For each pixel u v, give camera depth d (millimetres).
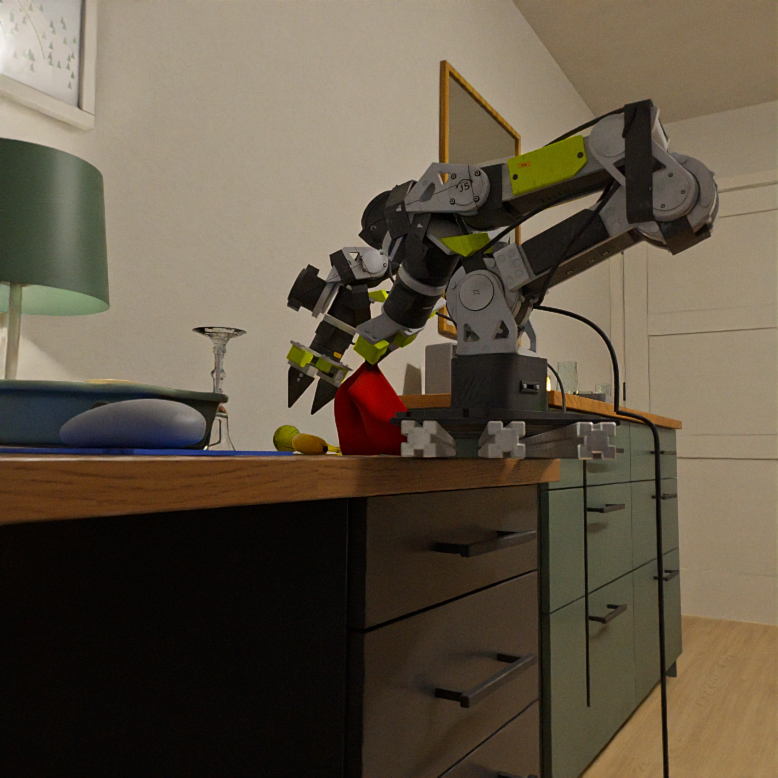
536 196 769
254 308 1508
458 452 1610
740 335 3583
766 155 3588
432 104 2224
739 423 3552
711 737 2050
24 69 1085
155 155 1303
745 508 3508
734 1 2824
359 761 650
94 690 825
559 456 728
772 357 3506
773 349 3507
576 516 1648
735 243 3631
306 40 1696
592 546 1743
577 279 3417
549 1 2827
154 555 798
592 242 718
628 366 3827
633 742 2001
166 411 561
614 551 1906
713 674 2643
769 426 3487
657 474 752
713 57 3211
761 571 3453
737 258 3621
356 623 664
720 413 3598
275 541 717
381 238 841
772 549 3438
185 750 751
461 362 769
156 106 1310
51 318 1119
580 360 3411
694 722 2162
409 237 802
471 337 1188
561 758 1500
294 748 684
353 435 933
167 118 1330
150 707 780
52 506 370
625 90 3499
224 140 1453
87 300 1043
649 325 3792
